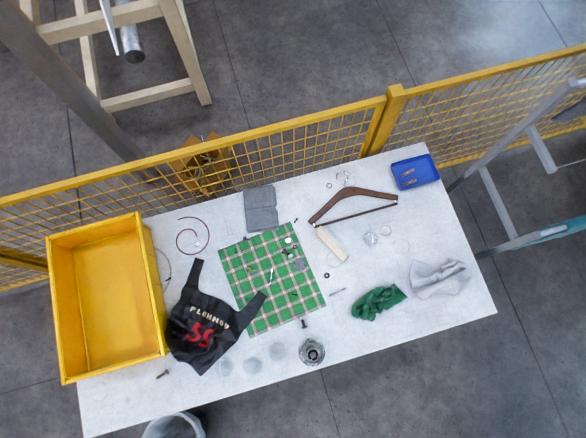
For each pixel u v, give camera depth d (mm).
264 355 1570
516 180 2598
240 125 2749
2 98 2850
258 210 1742
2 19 1219
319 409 2215
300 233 1714
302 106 2786
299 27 2988
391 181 1778
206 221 1737
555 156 2644
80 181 1349
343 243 1698
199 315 1609
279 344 1582
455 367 2267
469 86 2814
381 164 1803
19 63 2938
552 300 2367
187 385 1542
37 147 2726
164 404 1522
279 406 2222
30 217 2576
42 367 2301
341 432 2178
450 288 1614
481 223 2516
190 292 1627
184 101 2813
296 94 2815
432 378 2252
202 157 2627
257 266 1674
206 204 1760
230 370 1556
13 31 1270
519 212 2533
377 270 1662
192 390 1536
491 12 3005
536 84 2811
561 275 2410
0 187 2643
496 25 2969
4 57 2957
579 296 2371
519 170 2618
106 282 1659
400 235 1705
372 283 1647
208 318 1592
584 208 2534
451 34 2949
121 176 2651
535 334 2312
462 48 2911
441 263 1666
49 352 2326
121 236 1717
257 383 1540
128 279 1661
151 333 1596
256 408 2221
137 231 1553
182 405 1521
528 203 2550
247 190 1760
